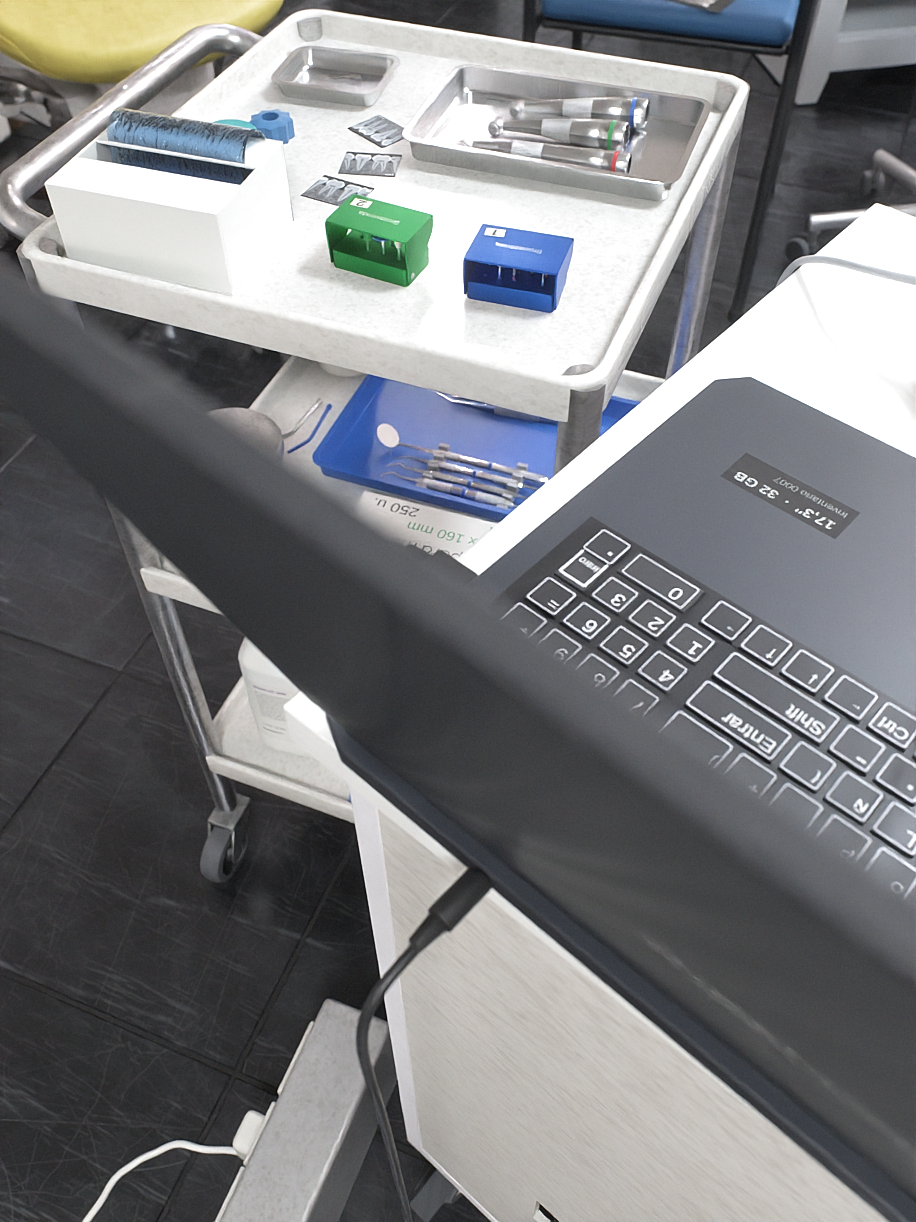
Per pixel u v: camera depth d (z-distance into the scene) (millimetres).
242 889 1248
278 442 881
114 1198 1043
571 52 842
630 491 491
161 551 290
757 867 84
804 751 399
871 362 584
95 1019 1153
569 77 851
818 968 102
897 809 383
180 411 116
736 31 1657
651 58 2647
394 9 2852
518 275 655
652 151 774
